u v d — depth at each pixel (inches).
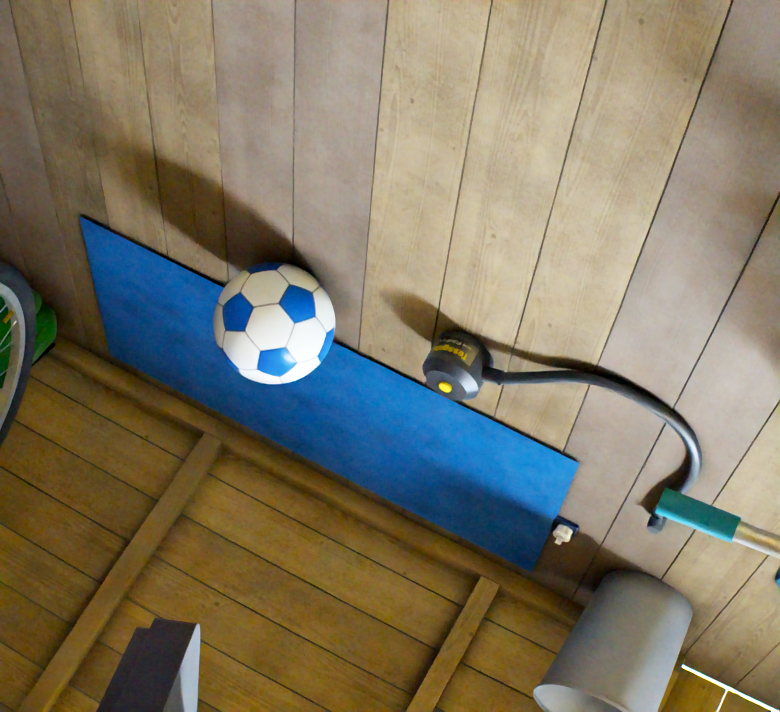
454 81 70.98
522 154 72.97
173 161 91.51
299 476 120.62
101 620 112.19
